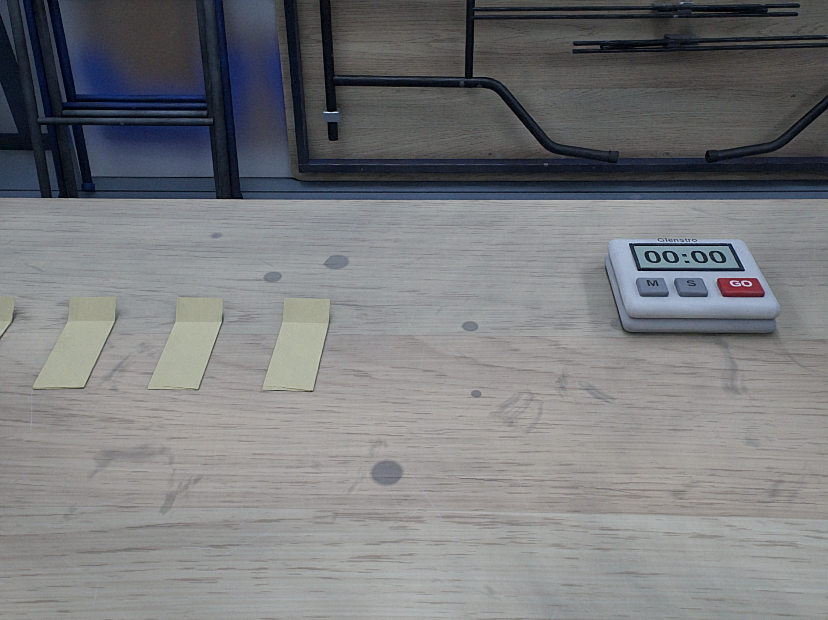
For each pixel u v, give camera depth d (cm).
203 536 30.9
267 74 194.0
